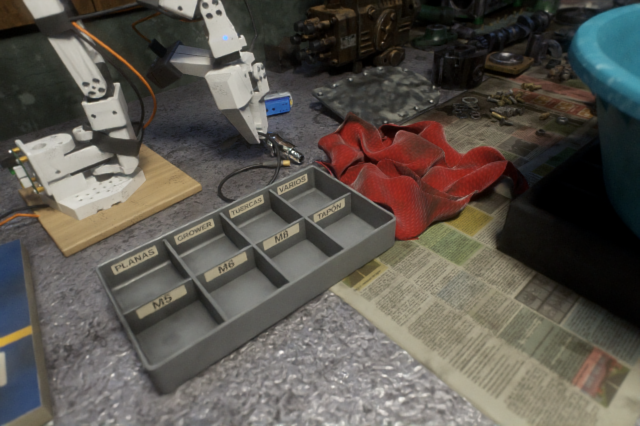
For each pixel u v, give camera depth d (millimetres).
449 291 361
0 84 602
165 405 293
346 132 529
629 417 271
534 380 294
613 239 368
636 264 305
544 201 394
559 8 1093
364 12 723
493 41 803
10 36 590
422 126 526
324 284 360
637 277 309
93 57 409
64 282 392
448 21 996
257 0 812
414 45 903
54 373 317
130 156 465
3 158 414
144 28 698
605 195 407
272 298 323
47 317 360
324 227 427
